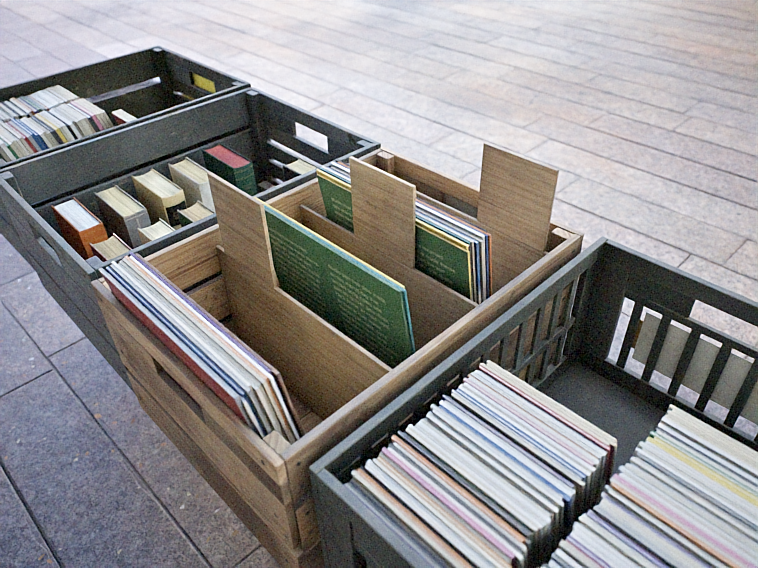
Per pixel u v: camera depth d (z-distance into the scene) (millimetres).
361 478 627
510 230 973
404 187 845
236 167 1282
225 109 1402
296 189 1057
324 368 893
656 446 647
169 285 768
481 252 849
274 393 662
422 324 965
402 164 1145
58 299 1213
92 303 960
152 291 765
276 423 688
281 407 679
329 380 900
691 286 860
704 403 937
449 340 768
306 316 857
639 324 966
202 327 706
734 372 883
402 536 582
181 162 1319
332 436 669
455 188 1073
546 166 868
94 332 1072
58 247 957
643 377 999
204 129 1387
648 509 591
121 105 1689
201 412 769
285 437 712
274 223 908
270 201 1028
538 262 875
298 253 909
